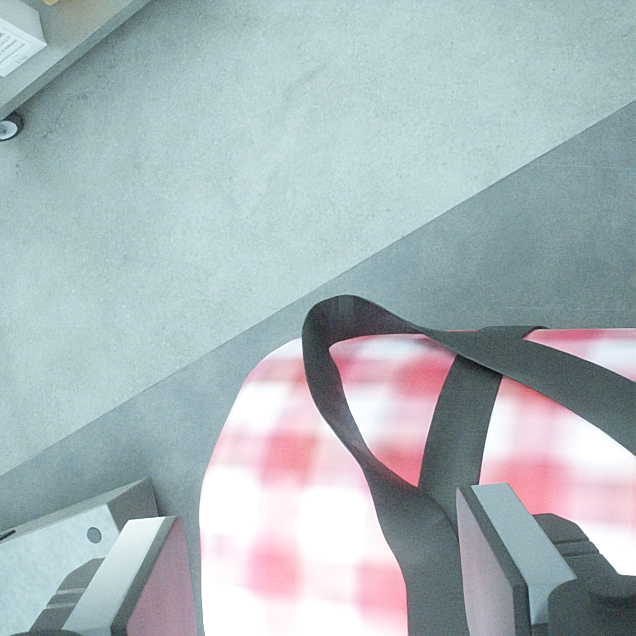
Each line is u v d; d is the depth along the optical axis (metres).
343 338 0.443
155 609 0.102
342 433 0.362
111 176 1.978
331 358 0.421
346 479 0.375
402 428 0.377
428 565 0.342
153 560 0.105
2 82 1.988
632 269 0.533
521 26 1.568
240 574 0.388
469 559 0.117
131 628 0.090
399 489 0.350
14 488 0.743
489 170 1.555
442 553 0.340
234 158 1.823
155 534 0.114
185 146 1.890
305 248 1.708
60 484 0.720
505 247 0.573
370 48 1.709
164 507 0.668
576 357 0.366
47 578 0.642
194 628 0.125
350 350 0.434
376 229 1.642
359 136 1.690
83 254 1.981
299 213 1.727
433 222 0.600
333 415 0.373
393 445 0.373
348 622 0.363
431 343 0.422
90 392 1.908
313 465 0.385
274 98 1.799
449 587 0.338
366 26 1.722
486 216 0.582
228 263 1.789
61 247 2.017
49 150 2.085
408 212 1.616
